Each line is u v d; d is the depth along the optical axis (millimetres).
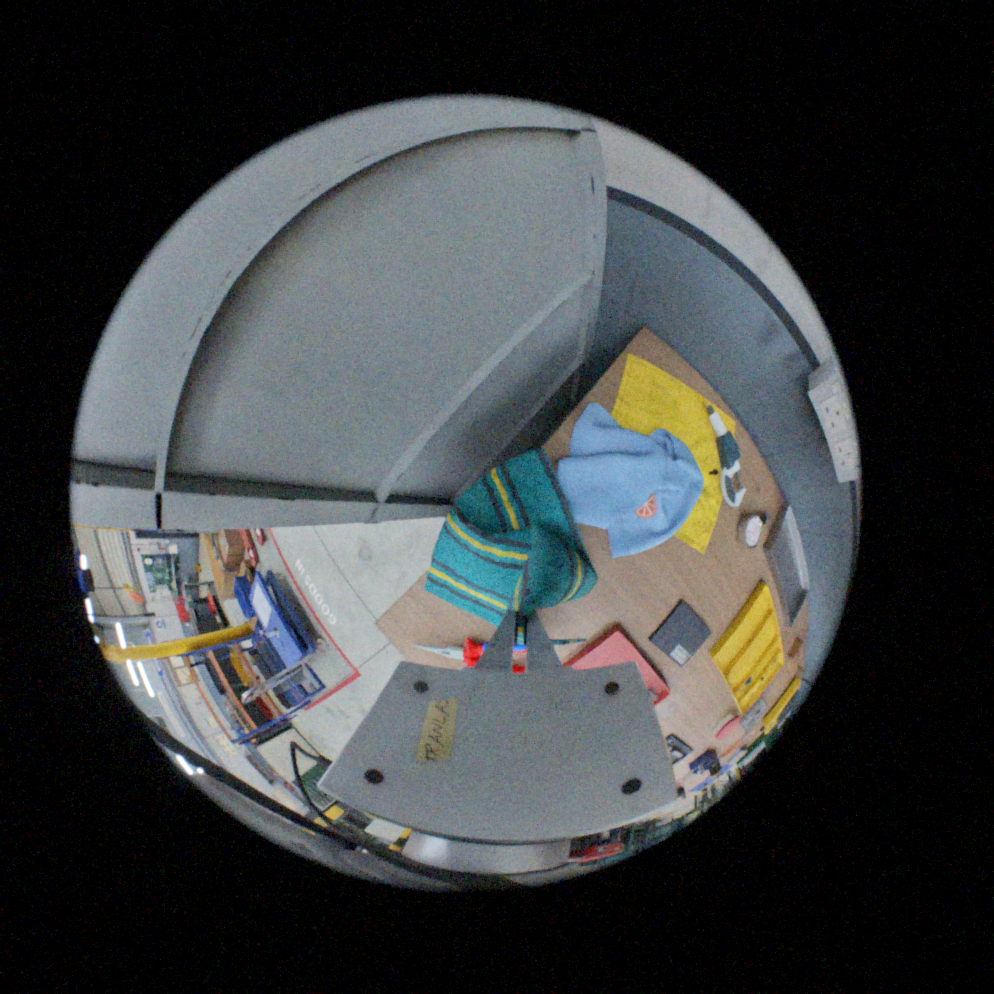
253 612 1821
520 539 304
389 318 156
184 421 76
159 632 1144
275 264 62
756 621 170
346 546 1572
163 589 2342
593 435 304
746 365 143
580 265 229
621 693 59
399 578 1427
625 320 321
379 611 1468
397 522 1446
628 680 65
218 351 73
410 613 395
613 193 83
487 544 309
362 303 129
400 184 57
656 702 226
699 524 255
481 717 64
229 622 2669
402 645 398
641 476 266
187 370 54
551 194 100
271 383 122
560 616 320
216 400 92
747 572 204
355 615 1536
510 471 345
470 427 404
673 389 274
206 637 1359
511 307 236
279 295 81
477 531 316
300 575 1753
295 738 1840
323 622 1654
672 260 126
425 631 385
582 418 314
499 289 200
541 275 213
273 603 1502
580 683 72
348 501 271
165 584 2484
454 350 239
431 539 1372
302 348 123
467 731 58
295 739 1822
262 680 2296
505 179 75
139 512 51
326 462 223
